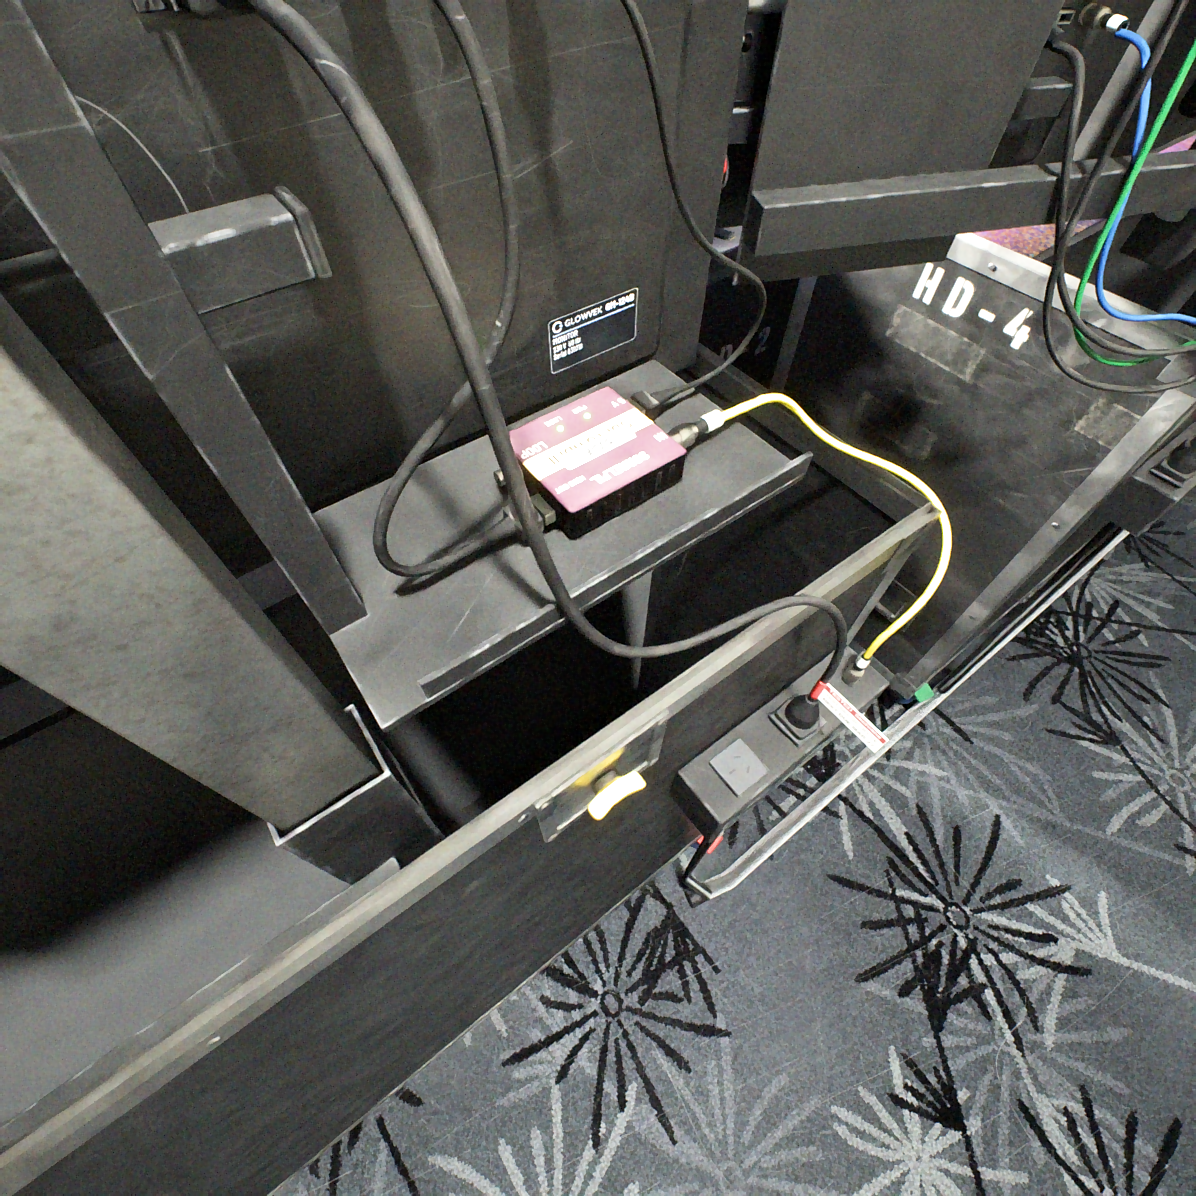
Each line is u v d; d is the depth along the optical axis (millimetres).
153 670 194
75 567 157
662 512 357
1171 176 537
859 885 1171
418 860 314
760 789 523
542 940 753
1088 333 613
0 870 529
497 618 313
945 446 912
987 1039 1032
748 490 346
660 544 323
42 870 560
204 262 217
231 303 231
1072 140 491
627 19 292
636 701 1228
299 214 224
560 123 306
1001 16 438
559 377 421
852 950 1108
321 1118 645
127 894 663
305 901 959
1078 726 1362
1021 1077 1003
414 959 422
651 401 386
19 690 466
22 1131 327
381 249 295
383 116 259
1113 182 530
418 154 277
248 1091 392
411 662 298
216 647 203
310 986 324
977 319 788
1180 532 1699
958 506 944
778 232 501
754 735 551
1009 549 910
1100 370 707
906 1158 945
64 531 150
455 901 385
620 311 414
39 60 130
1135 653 1472
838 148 486
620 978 1082
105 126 213
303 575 270
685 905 1150
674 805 665
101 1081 268
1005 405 812
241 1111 416
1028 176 516
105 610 170
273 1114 485
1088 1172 936
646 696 1221
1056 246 554
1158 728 1360
